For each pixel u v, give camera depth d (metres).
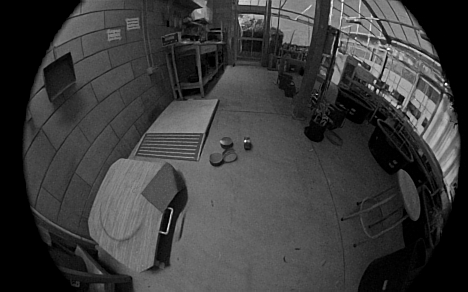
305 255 0.481
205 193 0.749
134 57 0.693
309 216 0.647
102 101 0.508
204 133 1.058
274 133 1.175
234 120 1.296
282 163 0.934
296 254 0.493
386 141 0.780
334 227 0.572
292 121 1.343
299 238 0.558
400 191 0.220
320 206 0.687
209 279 0.396
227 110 1.438
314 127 1.052
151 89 1.122
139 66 0.812
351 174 0.854
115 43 0.394
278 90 2.029
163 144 0.990
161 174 0.663
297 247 0.522
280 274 0.419
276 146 1.057
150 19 0.601
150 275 0.331
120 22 0.295
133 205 0.501
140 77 0.885
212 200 0.721
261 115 1.387
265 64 3.623
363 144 1.163
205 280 0.389
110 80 0.525
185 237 0.548
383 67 2.295
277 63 3.389
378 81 2.939
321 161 0.955
